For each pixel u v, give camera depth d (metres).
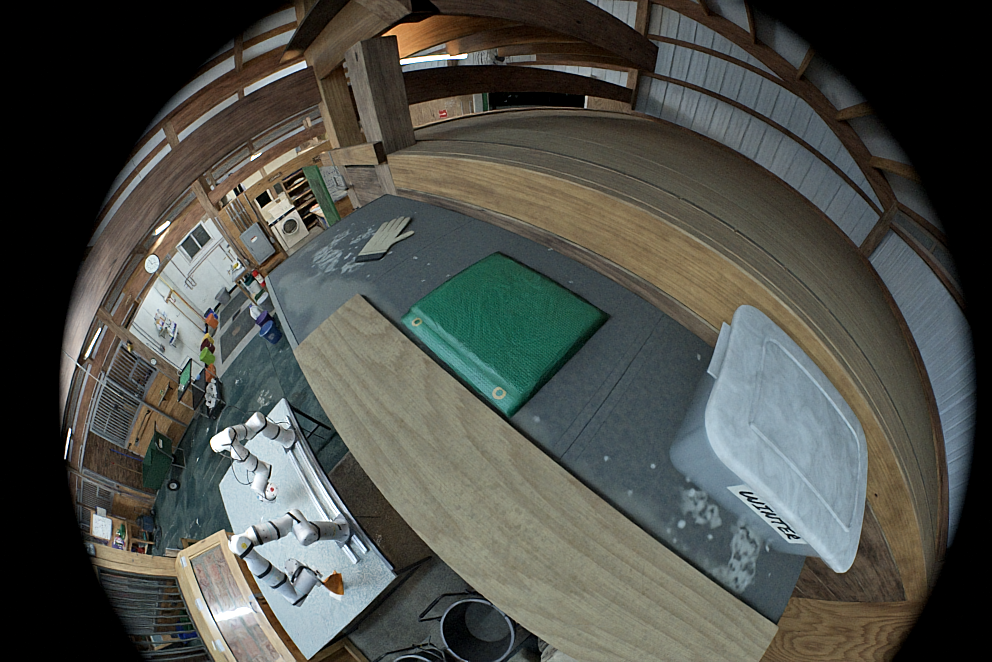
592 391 0.399
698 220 0.354
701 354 0.433
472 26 0.290
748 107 0.924
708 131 1.604
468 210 0.625
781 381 0.234
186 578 0.598
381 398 0.382
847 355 0.232
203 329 3.306
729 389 0.228
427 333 0.441
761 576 0.251
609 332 0.449
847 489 0.161
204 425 2.456
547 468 0.338
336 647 1.303
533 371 0.396
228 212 1.610
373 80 0.328
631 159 0.564
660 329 0.456
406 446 0.350
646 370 0.416
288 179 3.340
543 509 0.315
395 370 0.403
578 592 0.267
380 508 2.179
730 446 0.202
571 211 0.443
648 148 0.710
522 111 1.221
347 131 0.685
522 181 0.449
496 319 0.439
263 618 0.919
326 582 1.084
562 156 0.485
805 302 0.279
